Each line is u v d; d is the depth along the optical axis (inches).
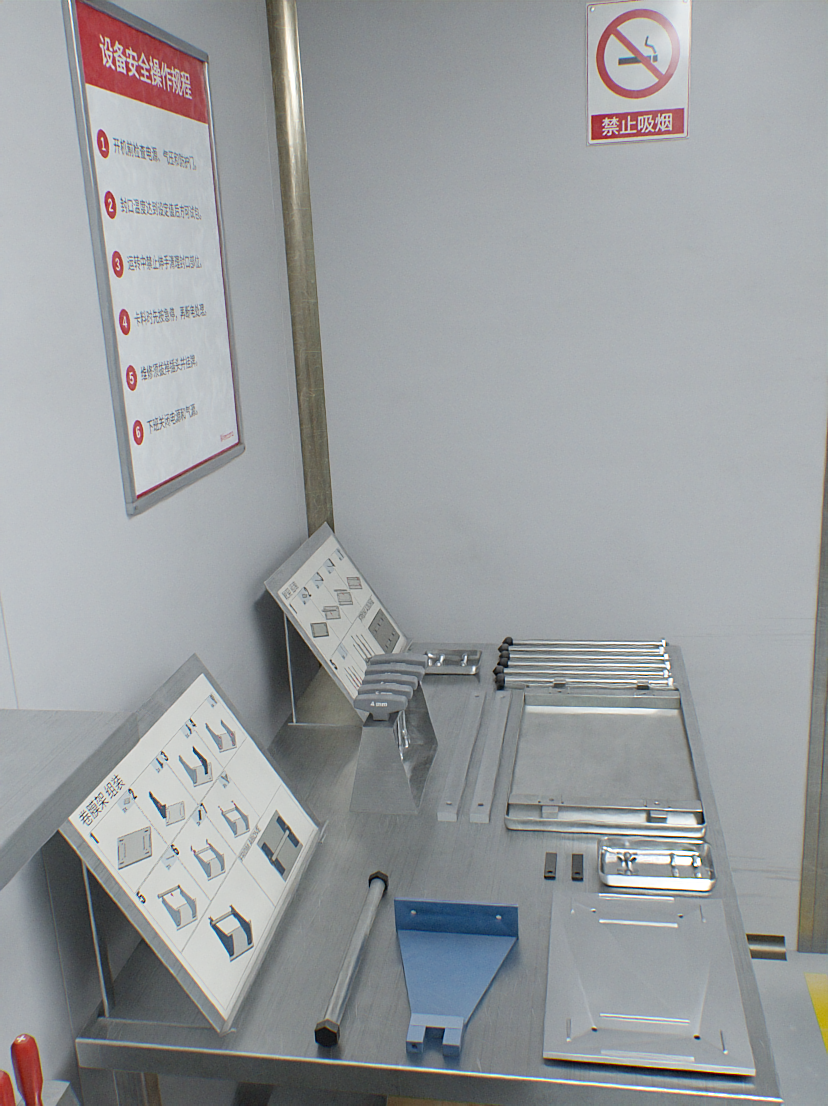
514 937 52.06
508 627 94.29
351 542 94.66
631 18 79.04
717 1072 43.09
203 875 51.08
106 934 54.39
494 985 48.98
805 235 81.22
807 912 96.64
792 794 93.98
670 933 51.16
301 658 90.85
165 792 52.06
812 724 91.63
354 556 94.98
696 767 68.55
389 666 68.61
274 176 83.66
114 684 55.40
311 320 89.61
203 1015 47.81
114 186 55.11
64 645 50.19
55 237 49.49
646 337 85.35
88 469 52.64
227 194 72.86
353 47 83.15
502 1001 47.90
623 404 87.14
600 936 51.22
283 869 57.19
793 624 89.74
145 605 59.27
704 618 90.94
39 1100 36.82
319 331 89.87
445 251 86.23
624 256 83.93
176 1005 48.80
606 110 81.08
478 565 93.18
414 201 85.57
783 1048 86.34
